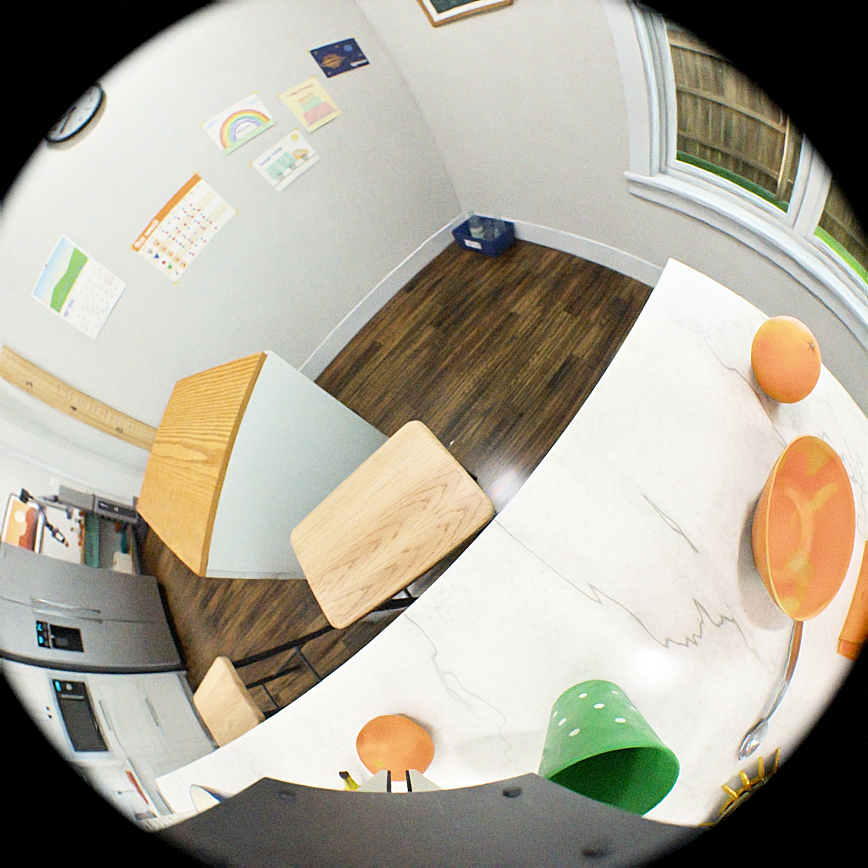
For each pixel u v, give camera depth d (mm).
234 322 1207
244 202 868
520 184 1177
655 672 119
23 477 1056
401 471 563
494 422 1216
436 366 1435
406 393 1444
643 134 470
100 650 759
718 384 167
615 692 110
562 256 1399
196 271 918
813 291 296
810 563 68
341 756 165
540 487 206
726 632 103
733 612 106
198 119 430
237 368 727
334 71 575
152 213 597
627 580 157
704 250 705
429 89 796
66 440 710
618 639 143
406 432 590
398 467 569
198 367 1187
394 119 957
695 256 771
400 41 490
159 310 883
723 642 100
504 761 127
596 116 538
